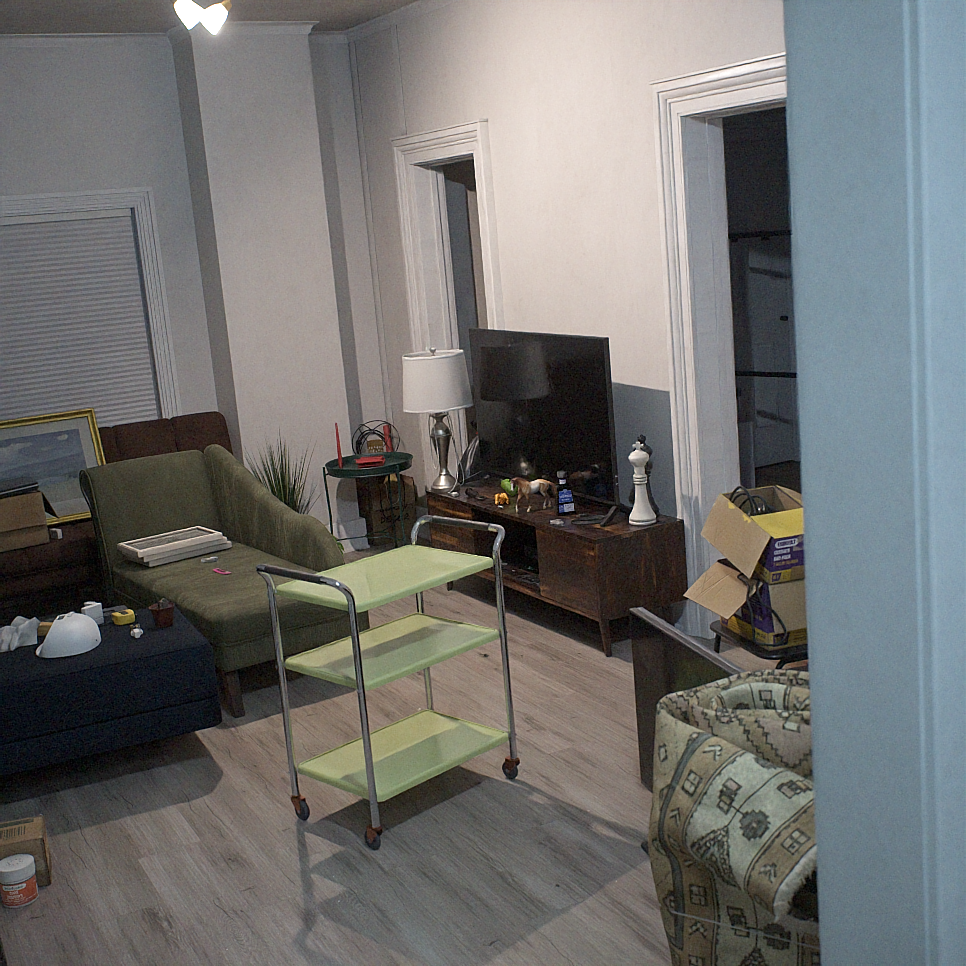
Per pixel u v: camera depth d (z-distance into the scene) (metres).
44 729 4.097
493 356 5.943
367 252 7.383
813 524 1.514
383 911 3.366
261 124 6.663
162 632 4.408
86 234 6.628
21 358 6.551
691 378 5.050
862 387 1.412
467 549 5.910
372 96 7.034
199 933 3.337
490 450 6.124
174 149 6.780
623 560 5.056
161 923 3.403
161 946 3.291
